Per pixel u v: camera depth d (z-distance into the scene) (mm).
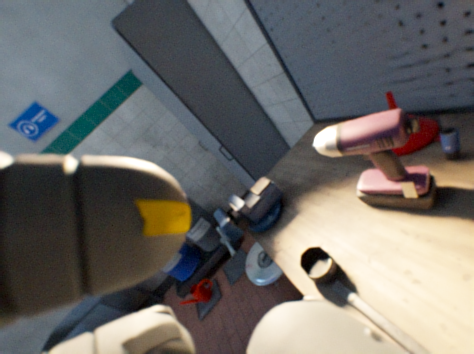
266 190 701
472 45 412
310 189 703
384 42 520
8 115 1512
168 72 1072
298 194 728
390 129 332
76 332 1692
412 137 523
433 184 411
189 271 2026
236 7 819
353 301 392
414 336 315
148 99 1848
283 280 1187
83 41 1569
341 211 558
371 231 468
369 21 508
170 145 2036
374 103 682
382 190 444
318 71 747
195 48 1093
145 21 974
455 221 378
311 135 952
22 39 1437
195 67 1119
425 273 356
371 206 509
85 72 1624
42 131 1613
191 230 1903
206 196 2353
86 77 1635
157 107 1895
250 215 701
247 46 962
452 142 422
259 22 757
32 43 1462
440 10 406
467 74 453
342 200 581
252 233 752
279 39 760
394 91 601
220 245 2060
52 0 1445
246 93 1279
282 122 1309
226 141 1312
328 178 681
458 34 415
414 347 302
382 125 340
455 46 431
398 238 421
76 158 1748
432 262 360
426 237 391
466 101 493
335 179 656
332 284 446
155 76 1088
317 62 719
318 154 812
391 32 493
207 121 1227
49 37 1489
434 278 344
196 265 2067
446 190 422
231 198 737
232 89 1236
